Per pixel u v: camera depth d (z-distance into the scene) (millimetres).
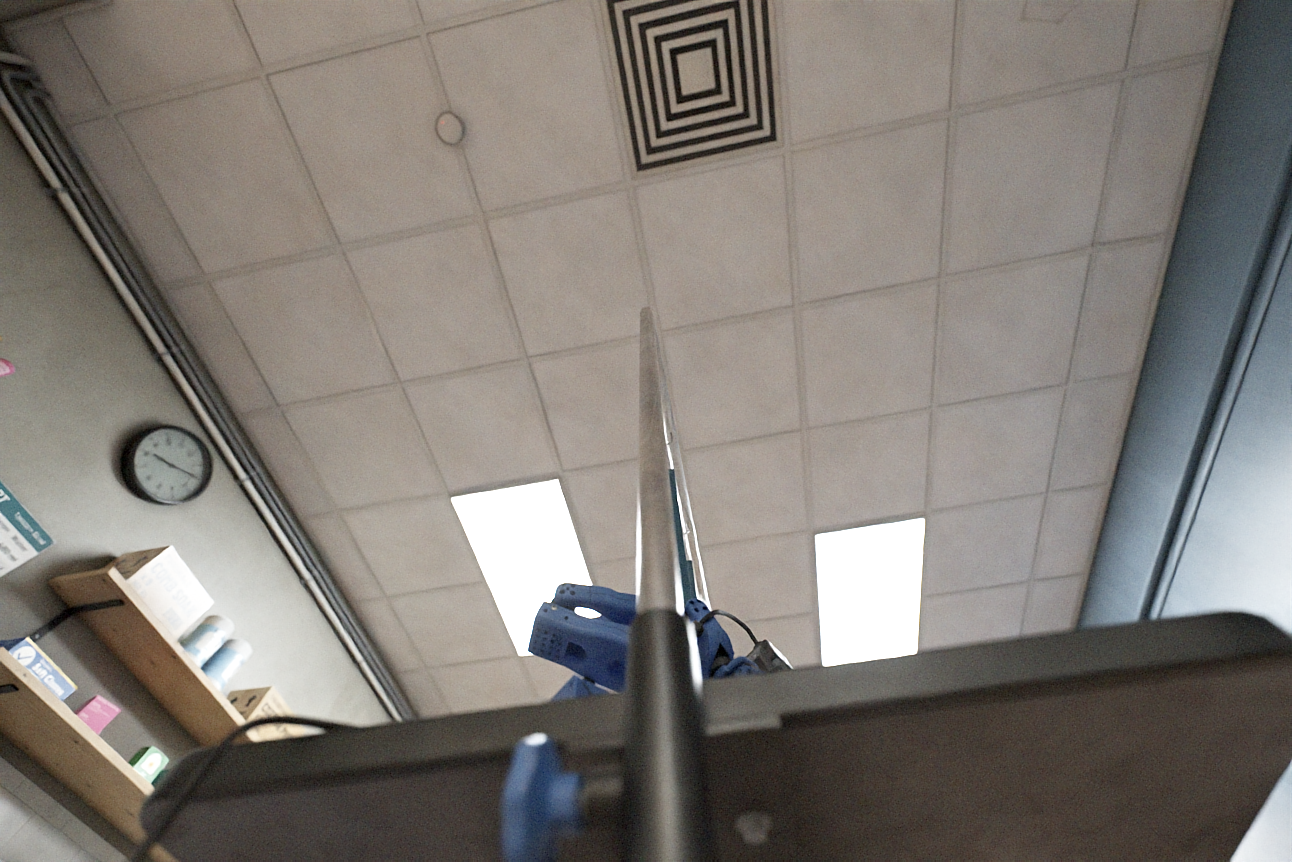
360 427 2354
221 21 1686
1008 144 1851
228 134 1831
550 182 1903
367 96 1781
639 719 201
